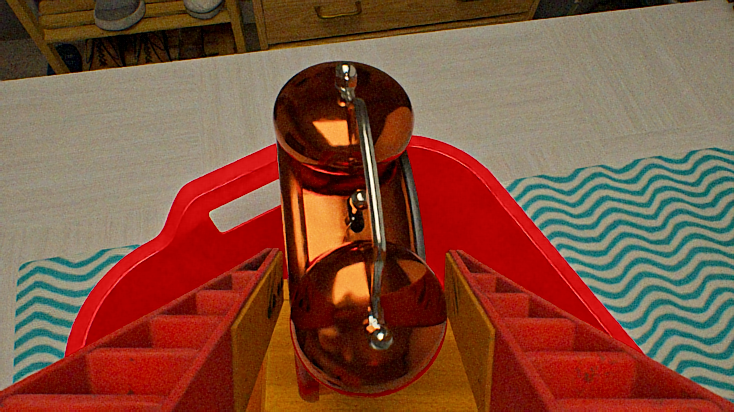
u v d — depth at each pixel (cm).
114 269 34.3
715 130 61.0
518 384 8.5
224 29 163.5
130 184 53.3
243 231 38.4
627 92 63.2
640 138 59.8
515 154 57.8
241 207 52.7
